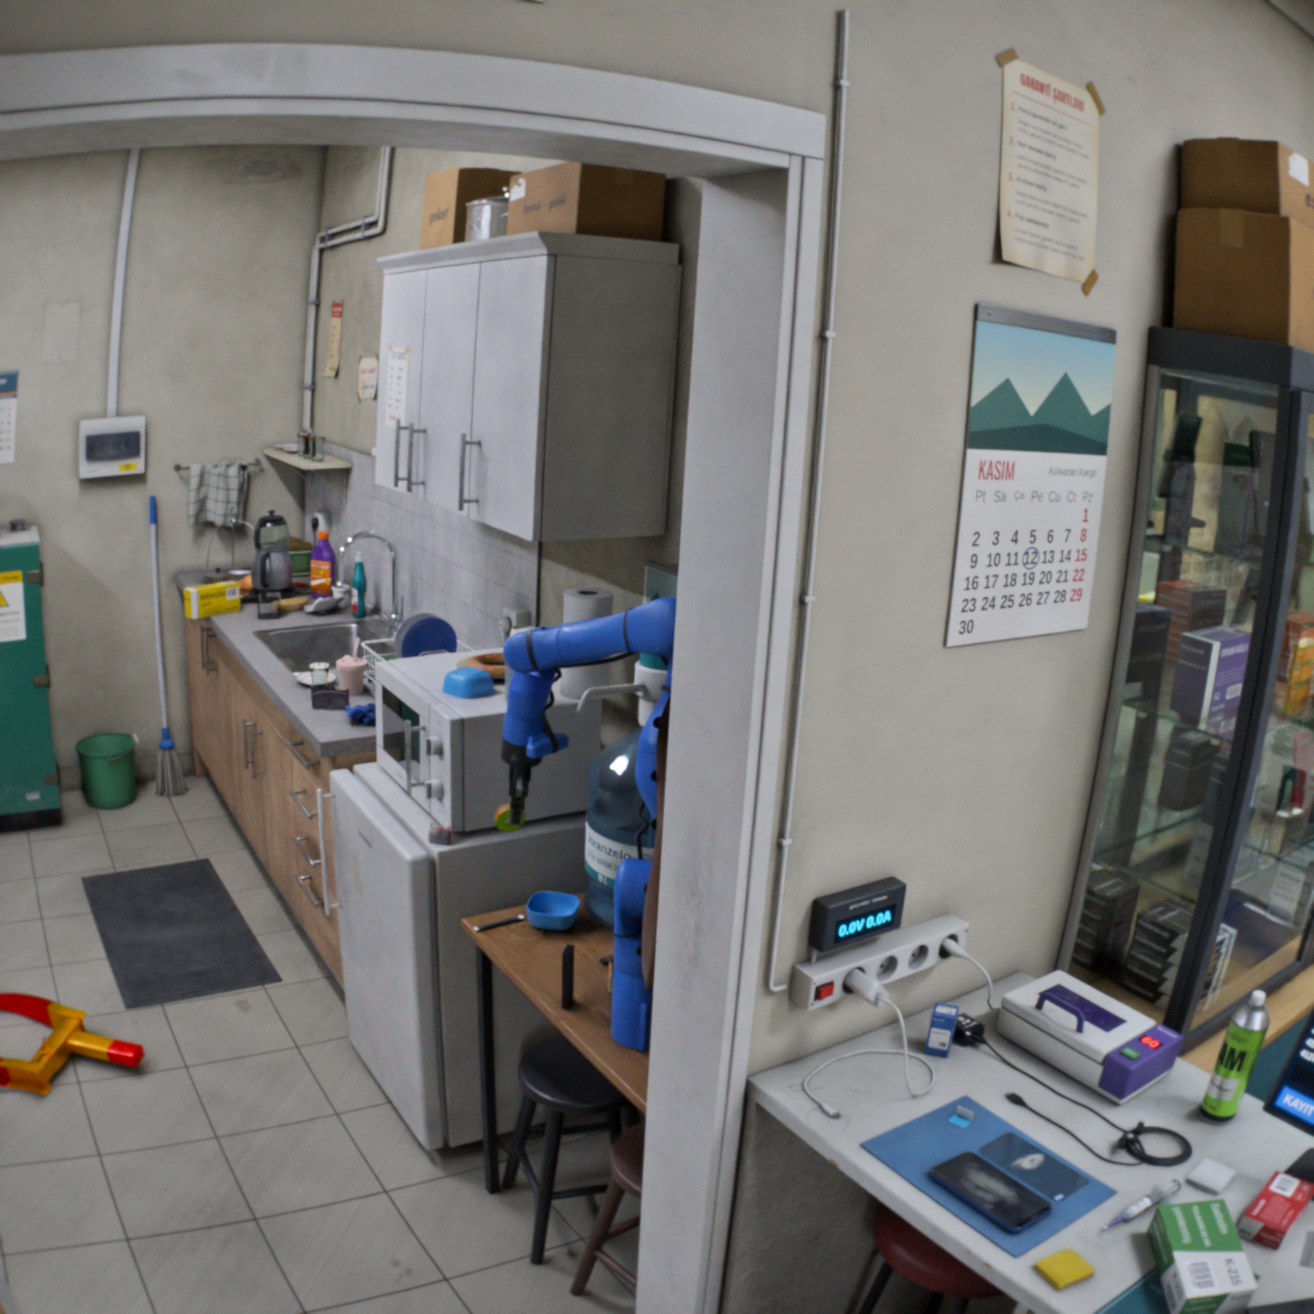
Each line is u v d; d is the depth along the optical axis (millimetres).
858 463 1326
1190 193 1528
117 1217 2122
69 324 3942
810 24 1129
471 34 935
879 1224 1583
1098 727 1738
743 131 1113
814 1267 1686
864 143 1213
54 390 3986
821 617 1354
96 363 4062
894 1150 1337
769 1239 1593
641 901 1817
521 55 970
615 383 2309
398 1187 2447
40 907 3452
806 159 1165
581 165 2183
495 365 2375
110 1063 2707
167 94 789
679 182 2298
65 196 3747
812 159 1169
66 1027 2707
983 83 1287
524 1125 2408
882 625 1413
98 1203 2149
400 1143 2612
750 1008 1448
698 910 1456
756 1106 1482
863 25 1167
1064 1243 1150
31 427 3969
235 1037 2949
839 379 1280
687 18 1049
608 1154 2658
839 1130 1382
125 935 3376
